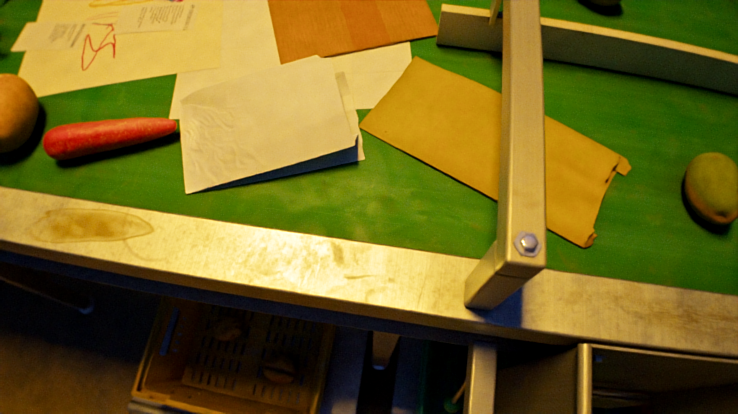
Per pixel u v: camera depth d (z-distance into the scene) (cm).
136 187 46.5
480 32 50.5
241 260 37.8
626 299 35.9
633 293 36.1
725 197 40.0
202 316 107.0
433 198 45.5
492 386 39.7
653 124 48.9
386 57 53.1
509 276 26.8
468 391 40.0
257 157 45.2
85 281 128.3
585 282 36.6
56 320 123.5
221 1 57.7
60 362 118.6
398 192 45.8
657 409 58.3
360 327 53.4
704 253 42.6
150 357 90.5
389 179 46.4
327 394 100.3
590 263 42.4
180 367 100.2
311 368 101.8
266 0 57.6
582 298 36.0
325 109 45.2
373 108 49.9
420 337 52.9
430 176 46.5
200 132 47.3
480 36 51.1
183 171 47.2
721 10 57.3
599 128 48.7
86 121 50.3
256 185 46.4
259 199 45.7
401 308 36.0
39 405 113.7
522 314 35.6
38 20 58.0
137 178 47.0
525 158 27.1
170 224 39.3
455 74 51.5
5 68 54.5
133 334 121.9
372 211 45.0
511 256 24.6
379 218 44.7
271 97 46.8
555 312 35.6
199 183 45.9
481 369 40.4
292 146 44.9
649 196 45.2
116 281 56.1
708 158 41.9
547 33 48.8
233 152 45.7
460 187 45.9
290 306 54.6
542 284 36.6
